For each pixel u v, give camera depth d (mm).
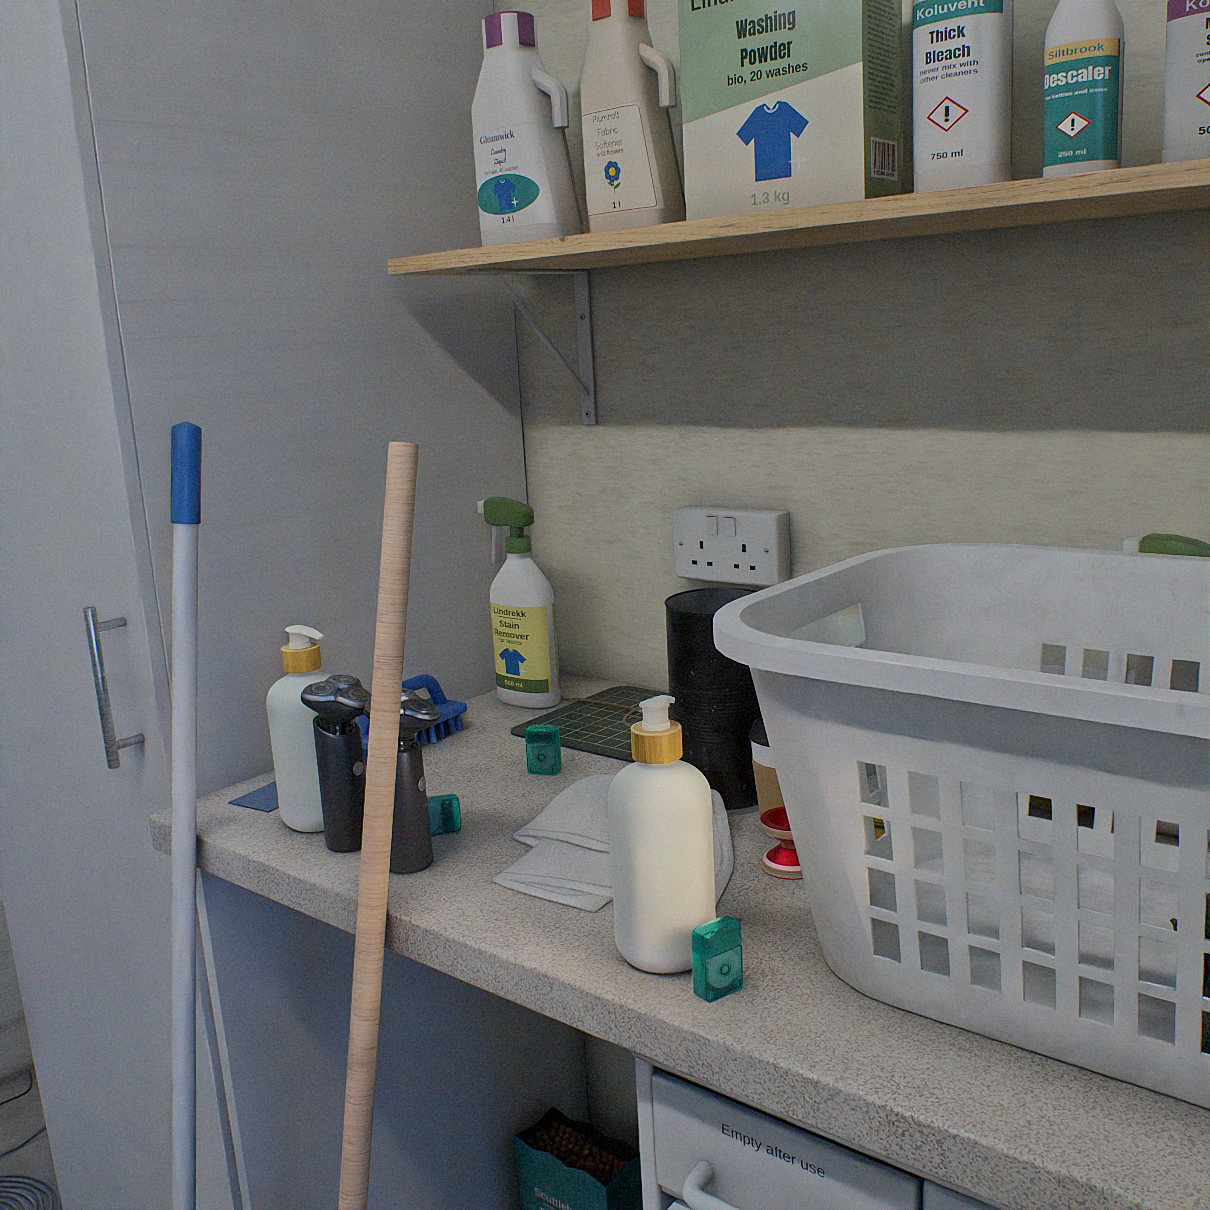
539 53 1476
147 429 1205
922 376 1250
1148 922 891
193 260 1225
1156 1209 613
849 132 1081
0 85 1190
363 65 1361
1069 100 966
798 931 918
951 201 952
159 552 1230
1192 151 918
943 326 1224
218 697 1301
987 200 934
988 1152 670
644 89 1233
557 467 1600
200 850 1170
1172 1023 763
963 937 748
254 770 1347
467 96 1486
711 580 1437
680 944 853
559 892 1001
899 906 772
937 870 996
